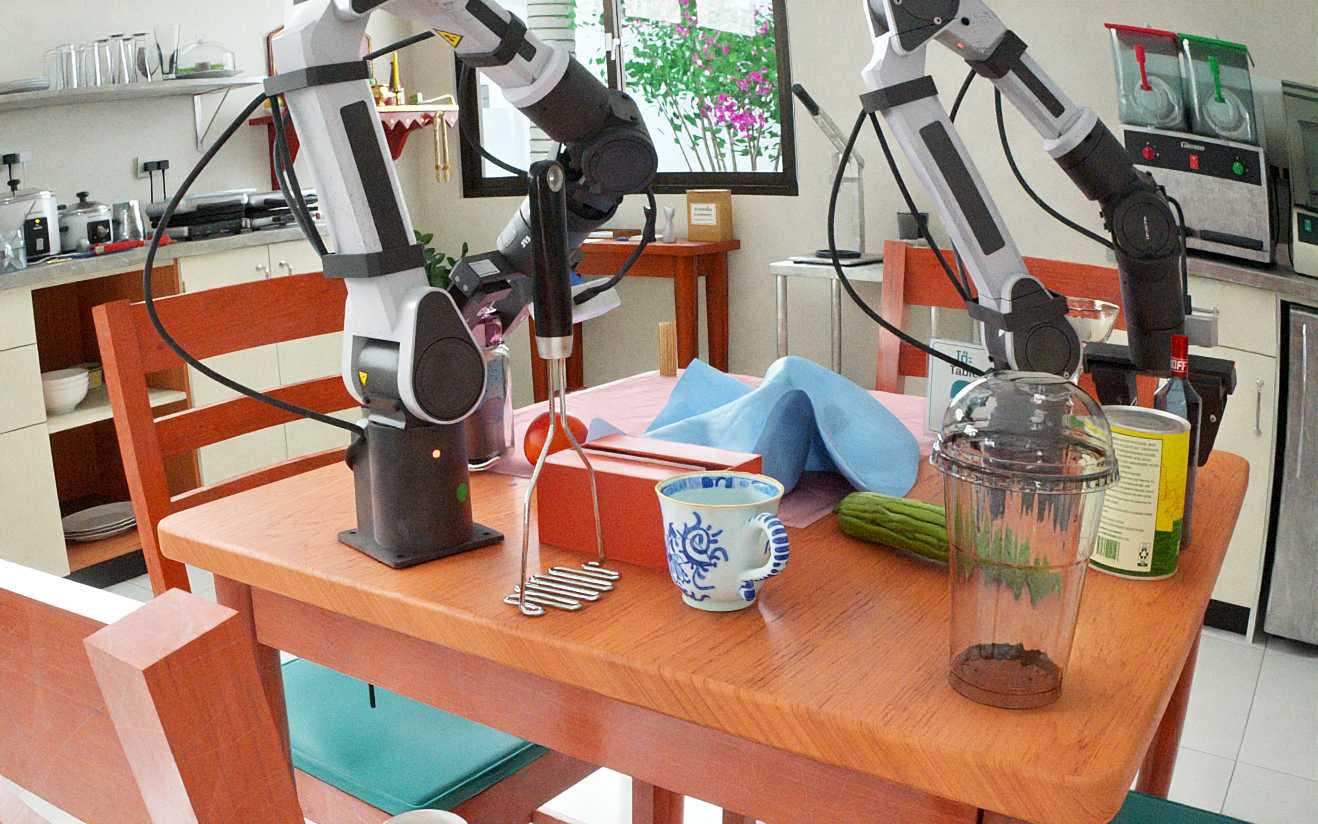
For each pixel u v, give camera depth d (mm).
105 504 3463
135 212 3334
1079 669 569
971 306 867
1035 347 792
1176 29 2296
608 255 3557
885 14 761
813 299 3394
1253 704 1952
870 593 695
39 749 377
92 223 3167
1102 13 2446
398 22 4105
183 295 1301
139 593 3019
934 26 727
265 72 3728
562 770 1234
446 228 4333
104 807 360
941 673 582
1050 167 2739
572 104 790
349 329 806
